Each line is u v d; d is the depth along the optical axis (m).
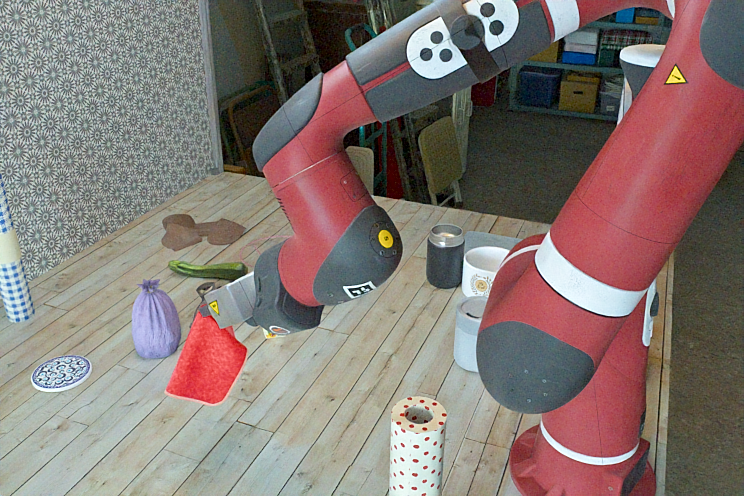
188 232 1.706
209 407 1.147
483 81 0.685
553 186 4.499
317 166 0.672
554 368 0.677
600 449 0.915
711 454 2.339
